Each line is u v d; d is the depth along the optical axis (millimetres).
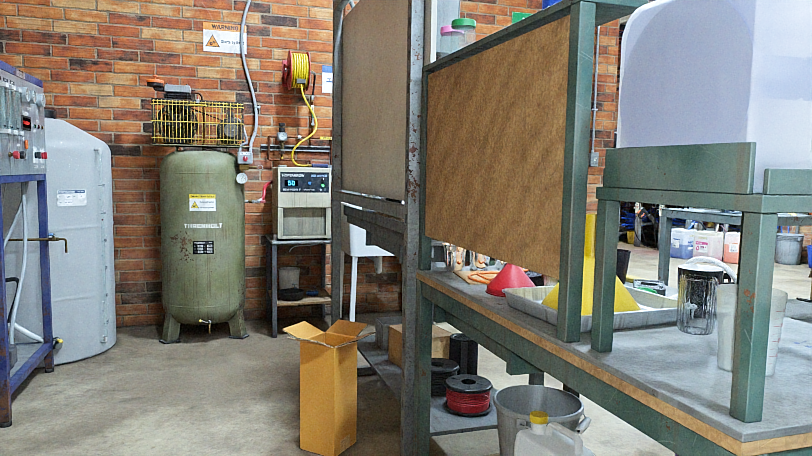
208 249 3624
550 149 1066
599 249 958
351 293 3922
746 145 688
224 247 3680
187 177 3560
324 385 2257
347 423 2334
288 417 2629
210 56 4050
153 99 3532
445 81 1544
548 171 1074
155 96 3972
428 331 1752
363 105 2577
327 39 4273
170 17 3953
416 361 1773
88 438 2394
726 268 1185
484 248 1333
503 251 1246
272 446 2353
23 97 2665
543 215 1092
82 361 3327
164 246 3676
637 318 1114
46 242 3077
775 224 680
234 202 3719
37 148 2919
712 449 722
